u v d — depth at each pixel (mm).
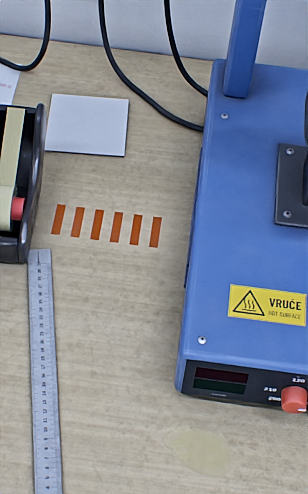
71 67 1332
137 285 1129
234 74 1165
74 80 1318
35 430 1010
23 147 1185
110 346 1079
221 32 1326
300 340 998
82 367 1062
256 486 994
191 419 1033
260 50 1342
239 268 1046
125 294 1121
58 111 1277
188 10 1304
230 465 1006
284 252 1062
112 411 1033
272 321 1009
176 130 1276
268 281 1038
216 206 1094
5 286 1117
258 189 1112
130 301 1116
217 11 1301
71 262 1142
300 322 1010
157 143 1260
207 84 1329
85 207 1191
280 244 1068
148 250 1159
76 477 987
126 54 1354
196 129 1273
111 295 1119
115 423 1025
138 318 1103
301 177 1122
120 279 1132
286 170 1127
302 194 1107
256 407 1047
